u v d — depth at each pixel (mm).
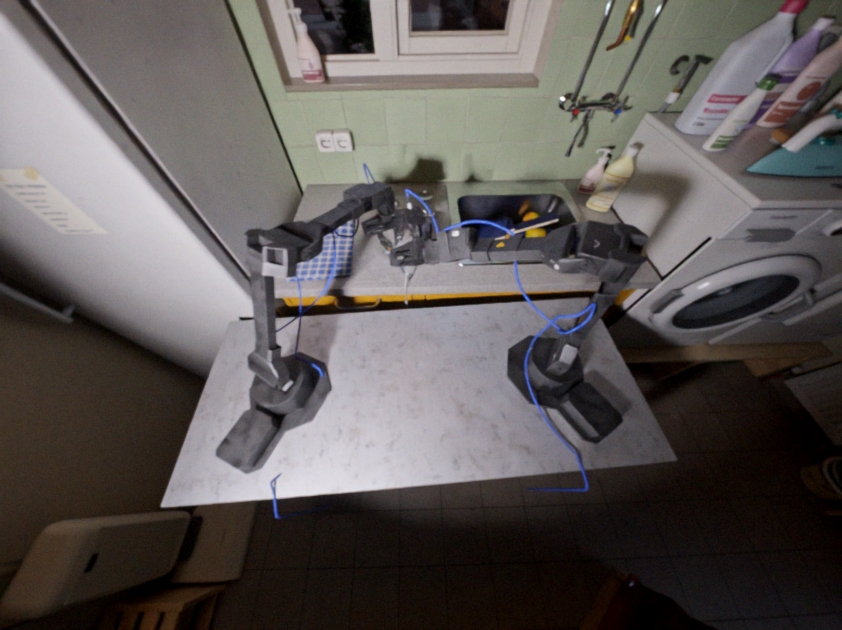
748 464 1341
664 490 1285
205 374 1306
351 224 1016
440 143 1075
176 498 576
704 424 1452
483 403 686
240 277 769
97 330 920
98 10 422
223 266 701
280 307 995
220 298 796
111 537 779
